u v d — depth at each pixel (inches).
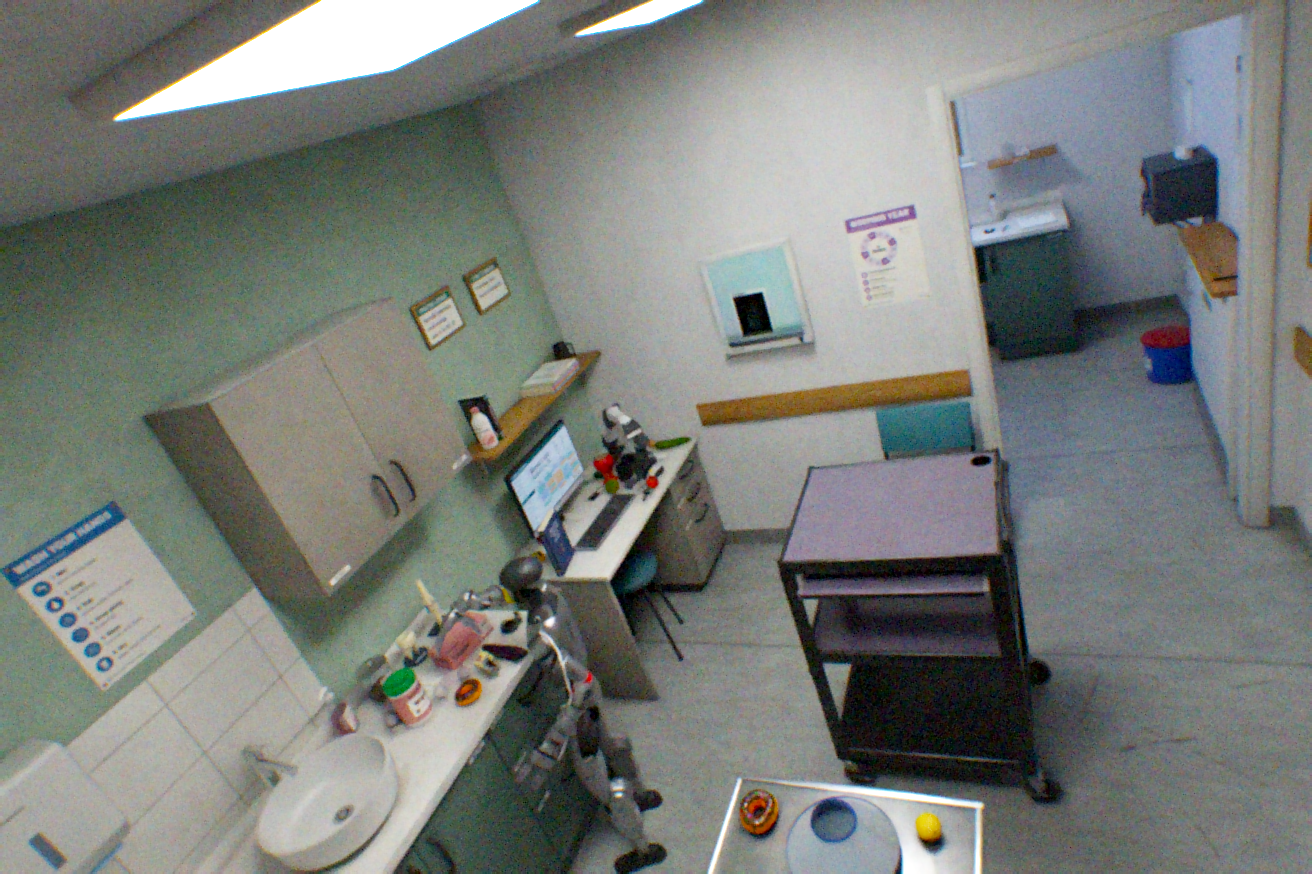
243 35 30.57
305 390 89.65
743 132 126.31
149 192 88.39
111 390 82.69
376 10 34.44
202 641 88.33
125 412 83.71
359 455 95.73
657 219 140.21
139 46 32.18
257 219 100.45
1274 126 99.50
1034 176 199.59
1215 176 146.20
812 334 138.47
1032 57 105.39
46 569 75.80
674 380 157.01
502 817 97.34
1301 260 106.21
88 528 79.35
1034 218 191.63
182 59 32.36
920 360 134.81
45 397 77.26
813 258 132.81
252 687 93.11
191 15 30.55
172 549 86.68
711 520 165.75
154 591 84.42
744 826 70.66
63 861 70.60
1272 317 110.43
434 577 122.31
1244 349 115.12
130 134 50.76
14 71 29.87
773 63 119.08
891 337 134.71
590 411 168.69
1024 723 91.67
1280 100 98.47
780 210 130.69
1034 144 195.86
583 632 135.19
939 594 84.57
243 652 92.56
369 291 116.29
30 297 77.02
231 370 93.44
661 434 165.45
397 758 93.94
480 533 133.04
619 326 155.36
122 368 83.89
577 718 92.77
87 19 26.98
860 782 108.76
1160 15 98.09
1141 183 191.31
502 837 96.96
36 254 77.87
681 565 159.03
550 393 143.21
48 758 70.25
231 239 96.88
